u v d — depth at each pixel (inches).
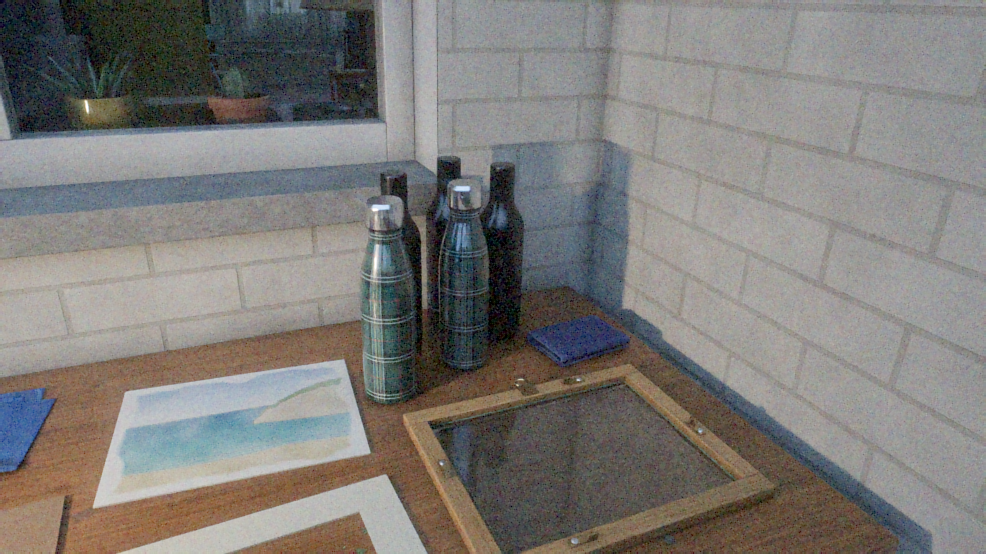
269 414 32.03
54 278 34.19
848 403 29.48
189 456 28.98
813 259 30.18
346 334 39.96
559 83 42.00
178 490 27.01
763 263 32.99
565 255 47.18
